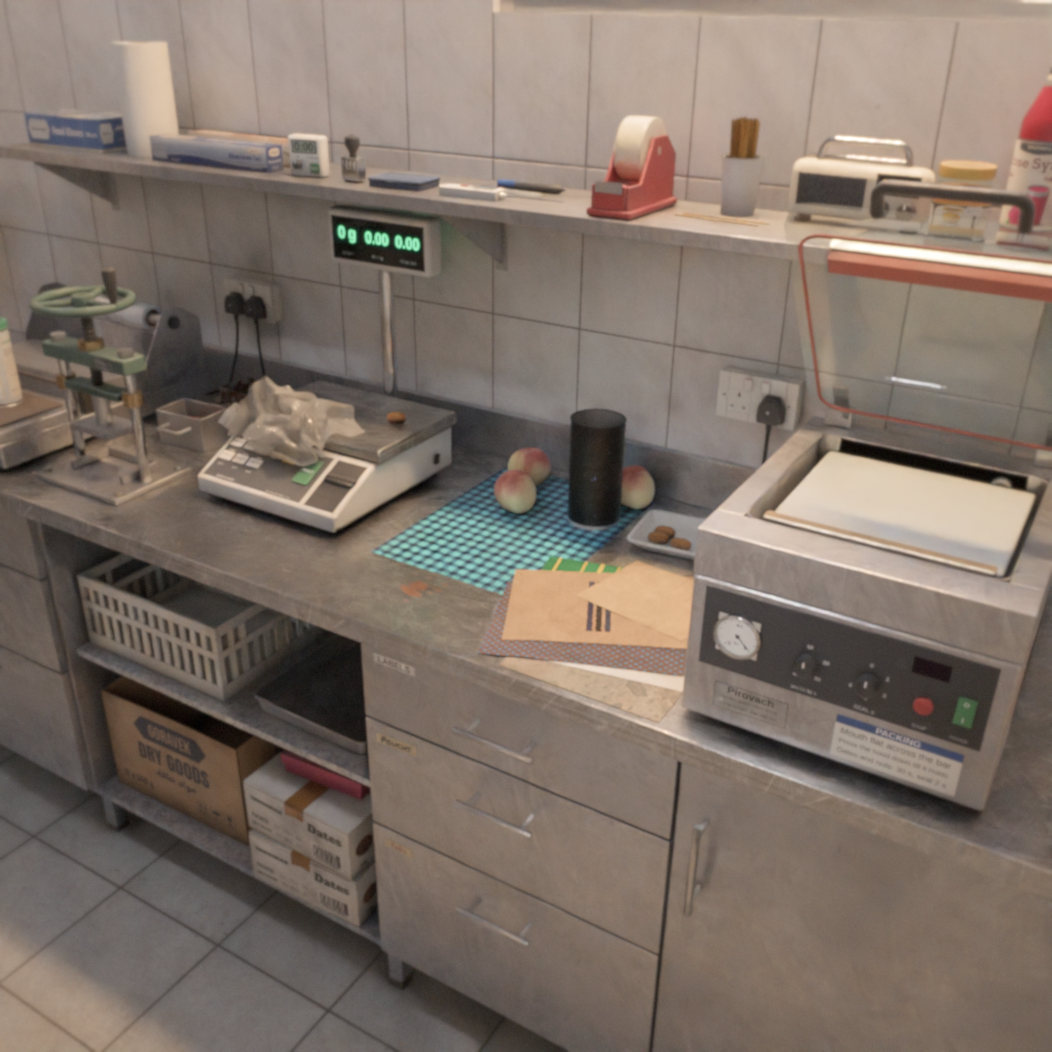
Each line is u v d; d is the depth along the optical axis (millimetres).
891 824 1267
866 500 1425
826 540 1271
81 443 2137
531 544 1875
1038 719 1435
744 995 1538
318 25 2087
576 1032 1781
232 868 2381
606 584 1738
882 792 1297
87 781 2383
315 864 2042
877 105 1614
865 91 1615
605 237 1937
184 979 2111
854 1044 1462
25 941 2190
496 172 2004
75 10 2415
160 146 2161
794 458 1499
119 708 2293
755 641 1310
